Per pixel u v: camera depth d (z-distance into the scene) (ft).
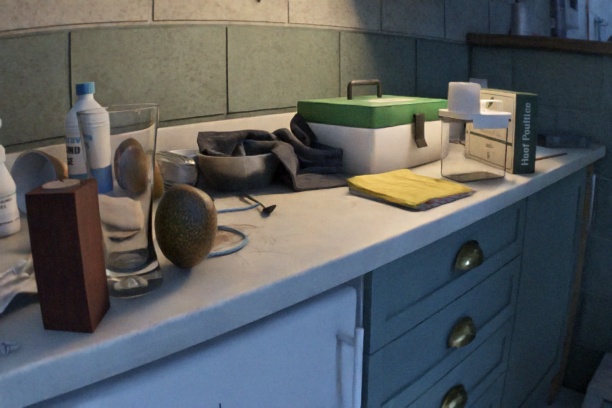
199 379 1.719
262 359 1.920
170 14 3.470
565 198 4.625
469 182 3.268
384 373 2.684
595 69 5.220
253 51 4.051
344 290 2.239
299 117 3.707
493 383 3.879
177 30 3.535
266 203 2.800
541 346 4.831
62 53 2.948
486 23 6.746
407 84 5.570
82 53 3.051
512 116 3.455
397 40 5.339
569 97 5.556
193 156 3.254
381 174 3.184
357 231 2.322
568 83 5.532
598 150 4.918
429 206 2.670
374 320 2.487
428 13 5.685
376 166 3.368
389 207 2.701
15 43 2.696
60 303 1.371
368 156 3.349
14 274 1.585
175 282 1.778
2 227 2.197
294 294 1.872
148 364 1.634
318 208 2.695
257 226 2.407
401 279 2.646
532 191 3.447
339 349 2.243
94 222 1.452
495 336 3.700
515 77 6.076
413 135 3.657
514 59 6.051
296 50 4.369
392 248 2.265
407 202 2.659
